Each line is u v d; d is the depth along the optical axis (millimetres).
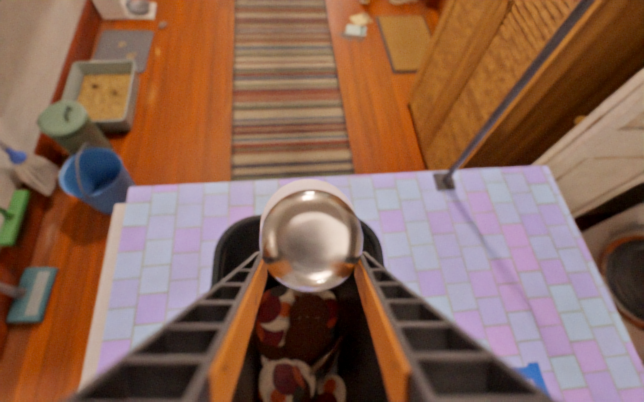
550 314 875
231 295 117
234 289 117
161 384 75
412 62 2507
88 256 1699
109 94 2122
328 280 127
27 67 1750
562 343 843
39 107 1820
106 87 2144
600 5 893
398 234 946
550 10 1048
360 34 2632
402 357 77
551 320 868
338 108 2263
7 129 1598
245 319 105
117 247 874
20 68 1702
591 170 1166
